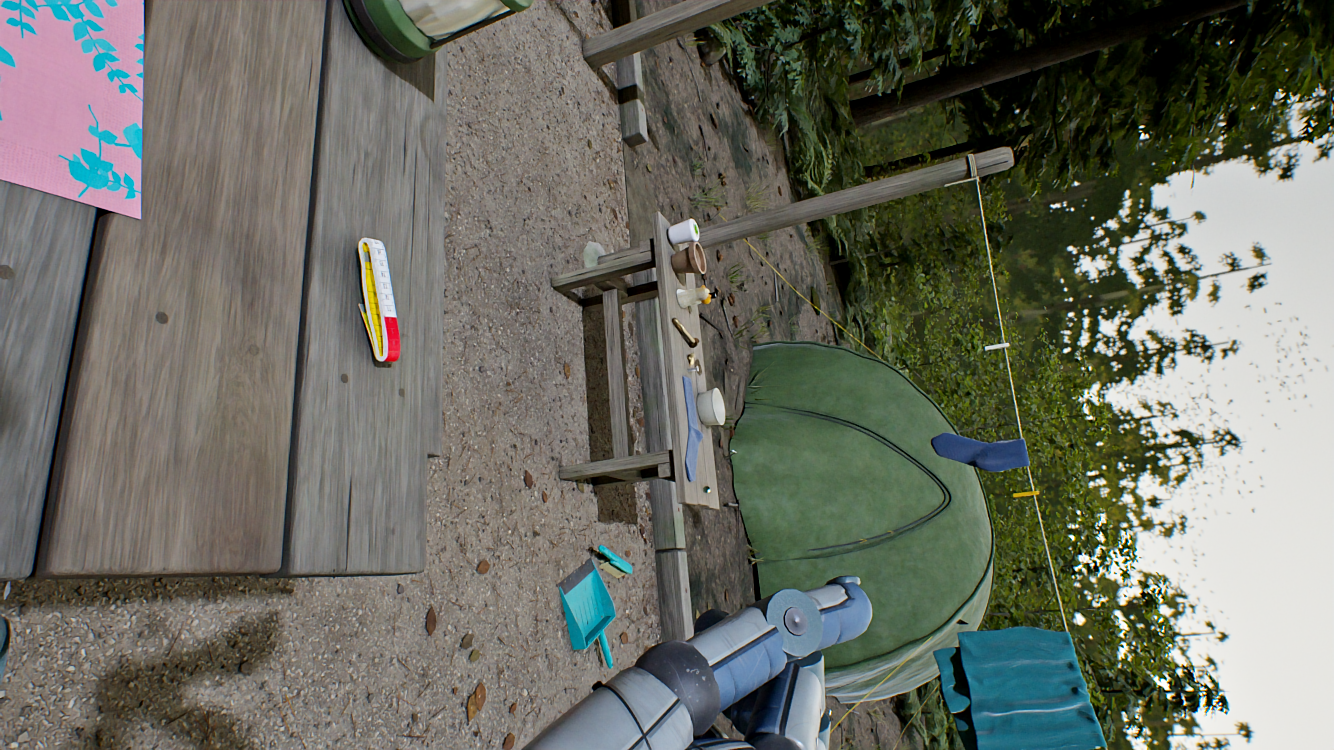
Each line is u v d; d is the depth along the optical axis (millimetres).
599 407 2745
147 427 428
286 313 542
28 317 380
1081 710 1964
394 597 1574
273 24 585
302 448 532
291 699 1291
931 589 4179
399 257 679
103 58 445
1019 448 2189
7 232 378
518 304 2329
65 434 392
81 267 411
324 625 1388
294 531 513
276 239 547
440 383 1186
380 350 610
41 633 959
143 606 1088
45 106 407
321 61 645
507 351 2212
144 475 421
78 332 413
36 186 395
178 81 493
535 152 2654
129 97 456
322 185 603
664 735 147
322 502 539
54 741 947
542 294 2496
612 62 3686
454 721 1672
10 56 394
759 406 4560
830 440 4457
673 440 2212
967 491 4816
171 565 425
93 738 990
